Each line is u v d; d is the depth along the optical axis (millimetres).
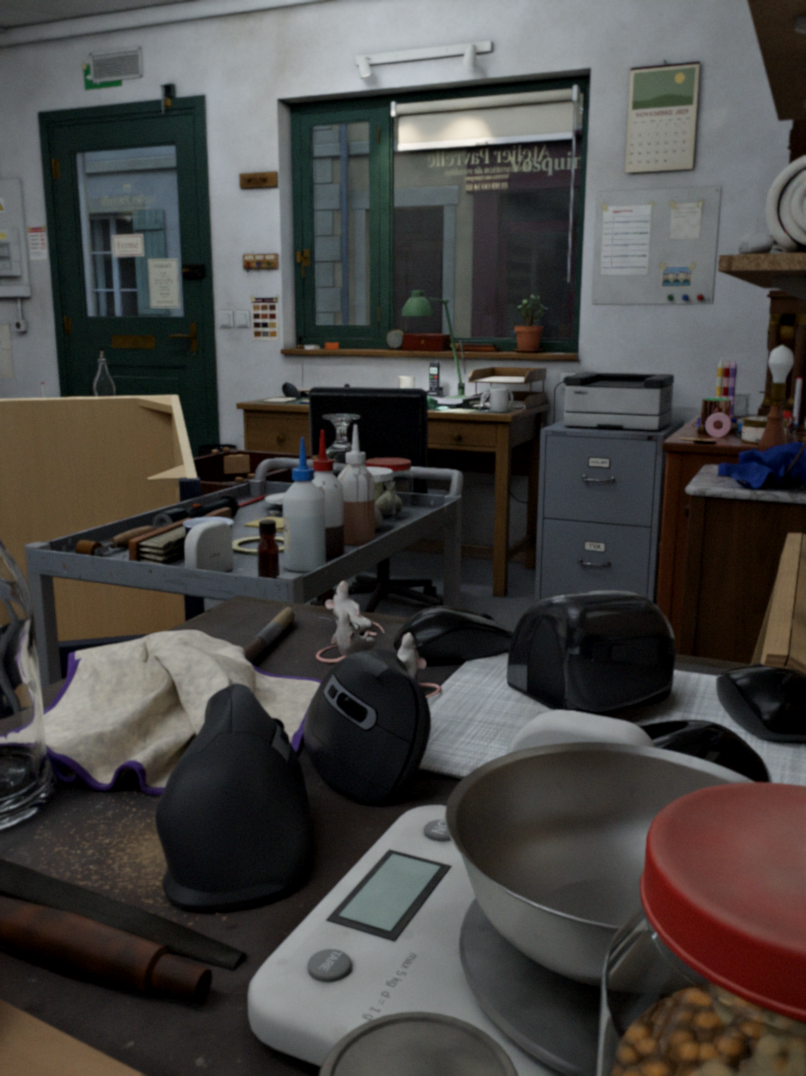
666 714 656
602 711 623
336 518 1452
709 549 2260
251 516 1752
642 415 3963
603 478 3699
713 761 523
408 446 3366
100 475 2326
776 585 1552
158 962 386
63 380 5414
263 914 442
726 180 3858
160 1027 372
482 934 377
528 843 412
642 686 639
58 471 2296
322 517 1374
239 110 4644
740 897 178
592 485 3722
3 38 5050
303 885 465
